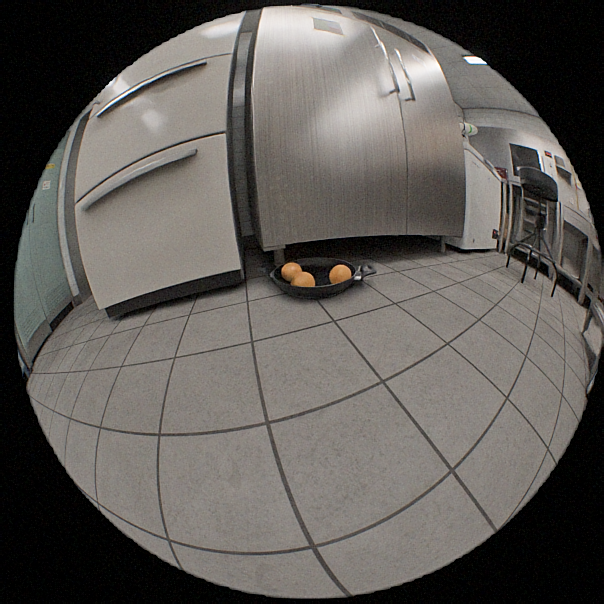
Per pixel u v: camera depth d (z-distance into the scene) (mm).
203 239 494
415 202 673
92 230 285
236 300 578
